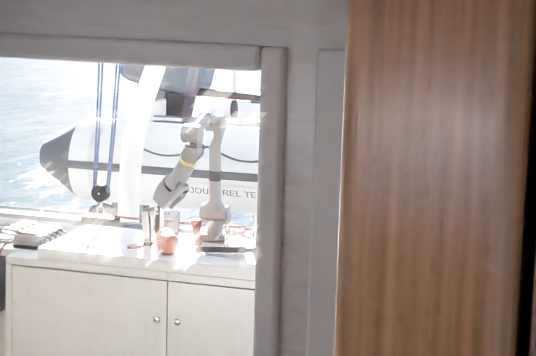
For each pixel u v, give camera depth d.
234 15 0.627
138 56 0.638
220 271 4.763
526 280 0.268
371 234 0.256
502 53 0.244
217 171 5.040
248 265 4.766
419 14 0.247
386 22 0.249
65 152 6.440
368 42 0.251
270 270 0.635
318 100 0.616
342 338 0.262
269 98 0.622
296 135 0.627
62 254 4.937
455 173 0.250
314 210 0.624
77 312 4.951
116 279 4.884
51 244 4.997
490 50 0.244
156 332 4.869
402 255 0.255
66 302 4.958
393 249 0.255
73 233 5.222
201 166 6.222
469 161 0.248
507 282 0.251
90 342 4.954
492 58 0.244
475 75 0.246
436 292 0.254
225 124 5.014
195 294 4.801
